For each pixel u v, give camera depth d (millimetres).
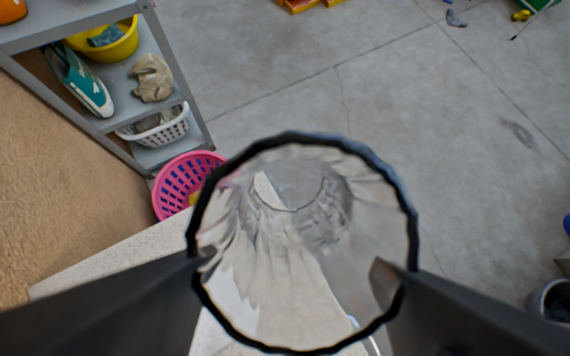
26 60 840
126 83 1059
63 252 576
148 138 1376
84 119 909
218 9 1914
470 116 1710
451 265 1382
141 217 1117
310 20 1925
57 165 717
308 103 1679
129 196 1105
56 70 841
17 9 628
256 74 1735
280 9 1947
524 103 1769
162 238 486
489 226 1465
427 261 1383
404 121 1670
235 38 1830
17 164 574
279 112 1645
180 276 67
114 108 1018
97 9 672
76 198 726
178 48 1774
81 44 1090
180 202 1411
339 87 1734
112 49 1016
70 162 789
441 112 1709
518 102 1769
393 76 1789
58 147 767
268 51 1806
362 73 1784
